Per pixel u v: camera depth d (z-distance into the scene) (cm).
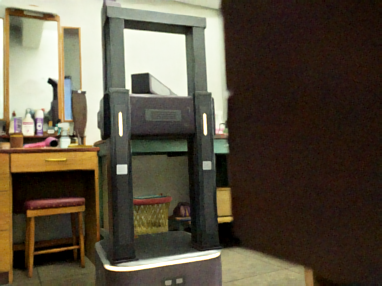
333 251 15.9
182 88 299.4
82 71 262.1
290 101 18.2
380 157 13.8
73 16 262.4
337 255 15.7
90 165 216.7
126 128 135.4
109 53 137.4
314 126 16.8
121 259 130.4
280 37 18.9
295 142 17.9
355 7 14.8
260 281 178.8
